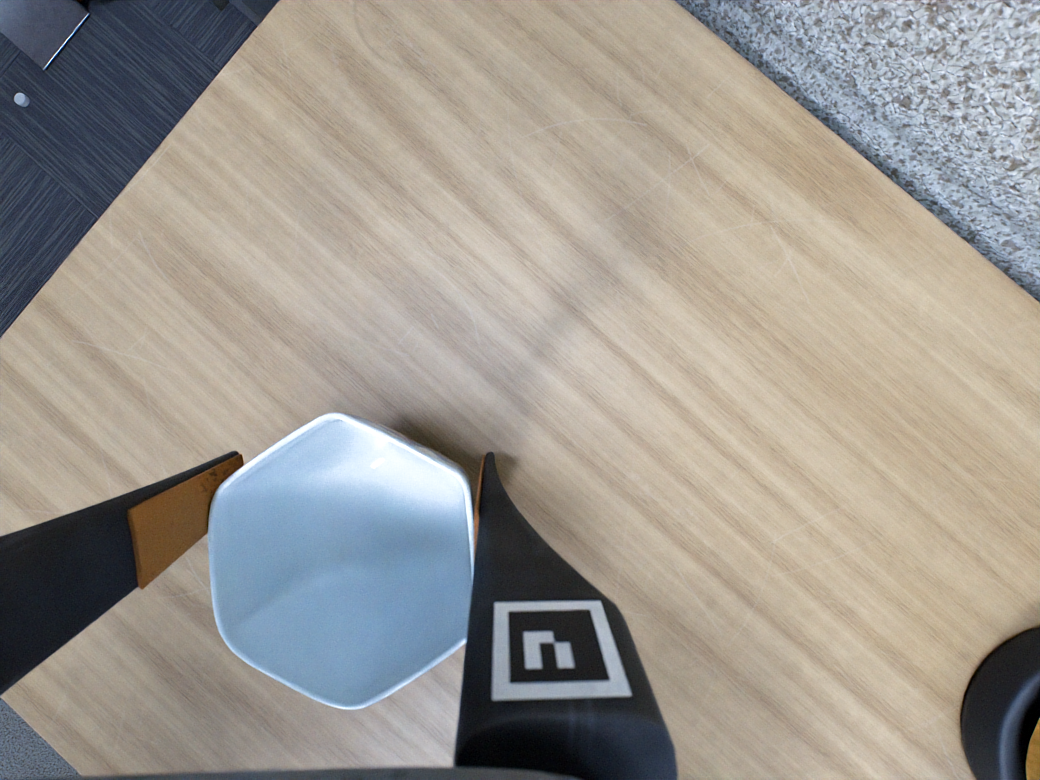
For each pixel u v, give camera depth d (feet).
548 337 0.589
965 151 0.541
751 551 0.577
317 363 0.604
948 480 0.565
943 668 0.566
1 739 2.996
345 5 0.602
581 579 0.257
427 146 0.597
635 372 0.584
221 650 0.611
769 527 0.576
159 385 0.615
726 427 0.578
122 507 0.344
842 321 0.571
